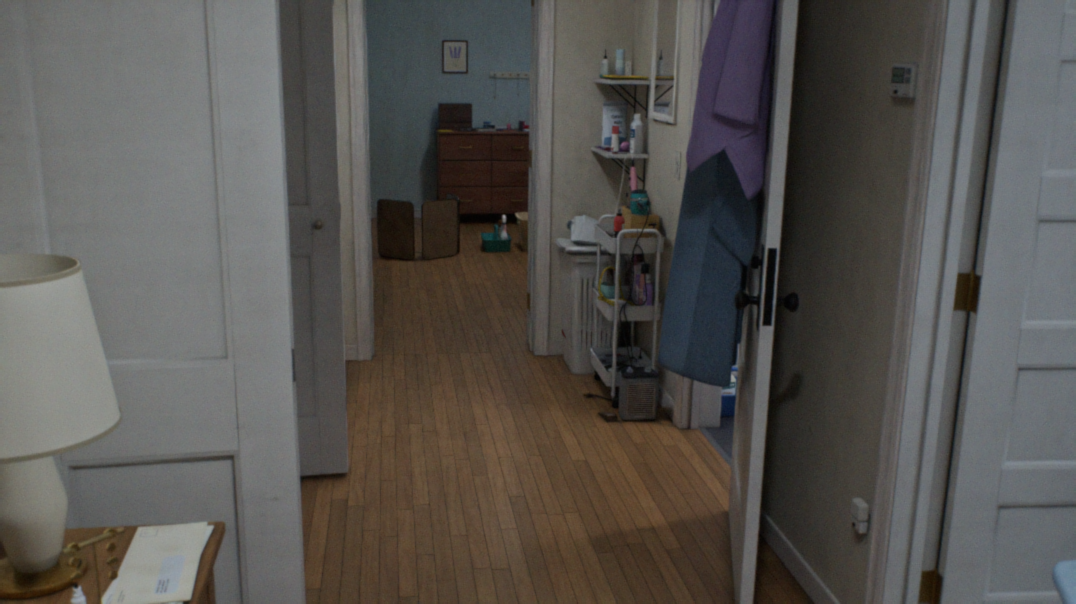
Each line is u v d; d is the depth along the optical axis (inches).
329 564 122.59
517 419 172.39
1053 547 98.88
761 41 99.02
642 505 140.11
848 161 105.55
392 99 370.74
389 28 364.51
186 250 66.43
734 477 128.48
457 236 310.19
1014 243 90.45
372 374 195.24
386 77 368.53
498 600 115.12
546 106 197.14
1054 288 92.23
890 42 96.25
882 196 98.42
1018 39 85.98
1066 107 88.17
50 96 62.47
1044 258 91.45
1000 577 99.26
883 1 97.45
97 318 66.27
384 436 163.79
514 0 368.40
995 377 93.52
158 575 57.08
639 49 192.03
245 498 70.97
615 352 175.63
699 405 168.72
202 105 64.48
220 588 72.63
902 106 94.25
